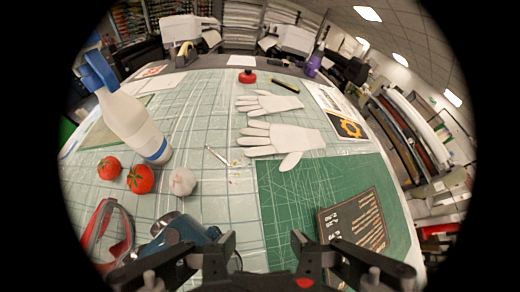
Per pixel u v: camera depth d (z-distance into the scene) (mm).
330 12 2047
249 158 230
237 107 307
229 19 2747
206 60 507
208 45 1399
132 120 83
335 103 489
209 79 374
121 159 138
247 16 2781
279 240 152
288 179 220
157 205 131
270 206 184
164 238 66
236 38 3370
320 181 231
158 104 254
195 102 287
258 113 293
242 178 204
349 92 4058
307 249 55
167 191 151
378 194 244
